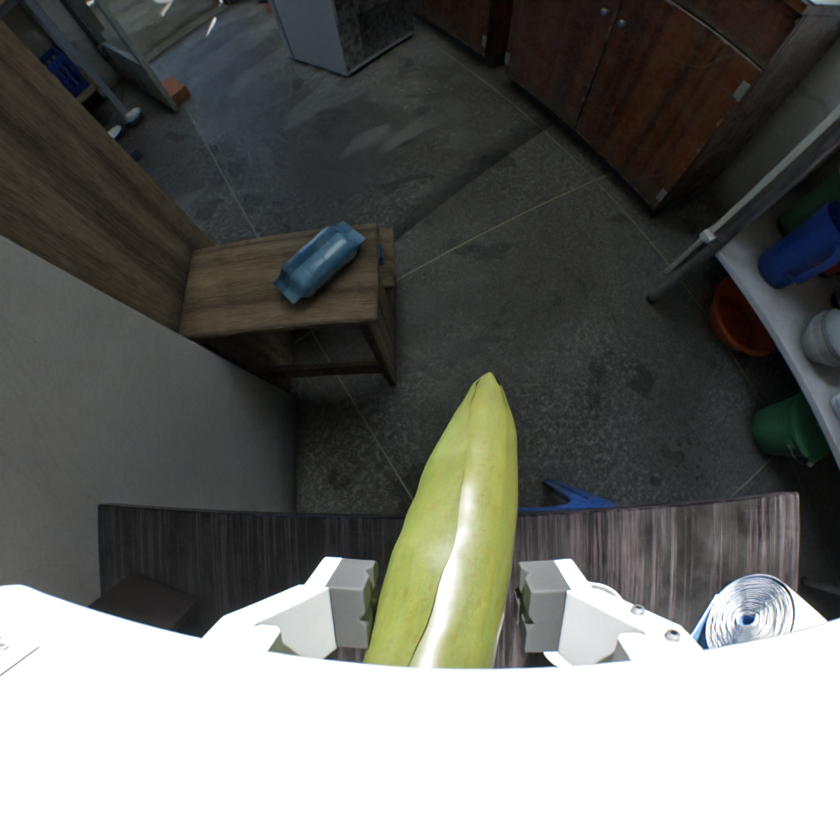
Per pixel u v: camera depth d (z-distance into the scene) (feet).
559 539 0.893
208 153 4.006
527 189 3.562
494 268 3.470
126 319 1.309
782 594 0.639
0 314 0.749
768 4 1.024
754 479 3.012
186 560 0.959
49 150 0.916
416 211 3.615
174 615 0.851
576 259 3.422
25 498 0.850
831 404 2.021
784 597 0.627
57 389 0.987
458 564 0.269
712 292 3.272
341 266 1.819
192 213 3.875
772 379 3.108
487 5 2.903
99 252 1.293
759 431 2.928
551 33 2.608
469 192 3.602
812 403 2.080
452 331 3.421
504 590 0.273
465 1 3.073
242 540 0.954
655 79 2.155
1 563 0.737
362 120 3.857
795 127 1.983
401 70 3.954
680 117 2.225
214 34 4.527
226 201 3.848
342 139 3.834
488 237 3.517
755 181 2.725
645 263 3.365
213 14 4.683
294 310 1.873
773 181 1.636
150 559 0.968
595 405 3.238
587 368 3.284
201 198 3.896
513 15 2.758
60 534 0.972
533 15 2.581
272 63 4.198
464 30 3.491
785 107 1.941
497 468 0.335
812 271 1.689
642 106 2.460
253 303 1.899
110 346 1.230
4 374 0.782
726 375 3.161
